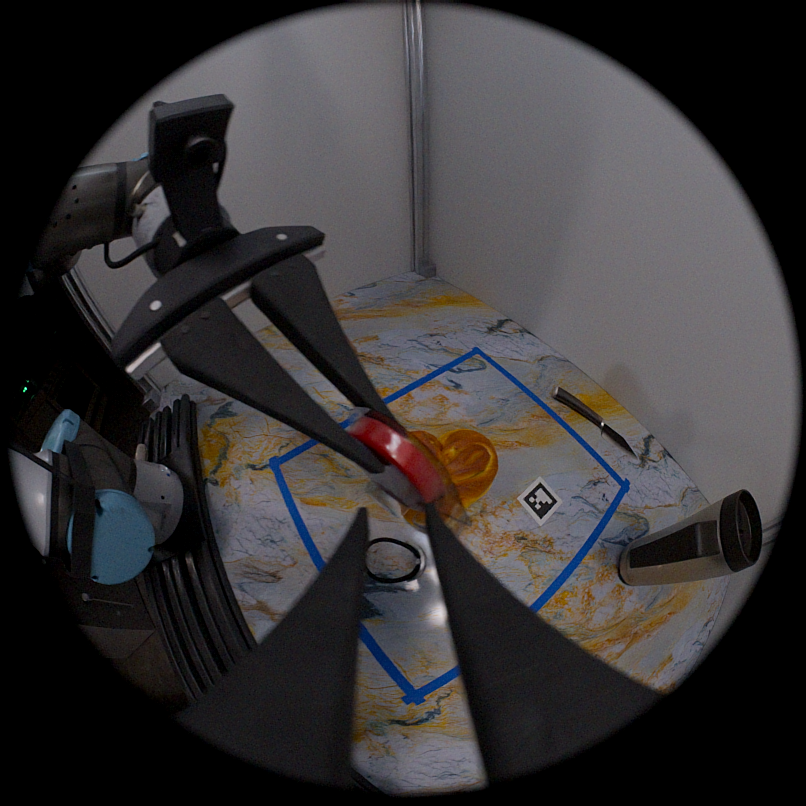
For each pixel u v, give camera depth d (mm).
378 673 173
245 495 315
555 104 168
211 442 372
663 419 308
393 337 523
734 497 82
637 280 262
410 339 516
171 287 79
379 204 526
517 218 392
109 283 244
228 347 93
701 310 181
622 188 195
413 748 96
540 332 502
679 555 103
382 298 630
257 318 553
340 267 600
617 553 231
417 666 179
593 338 392
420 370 459
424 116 353
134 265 270
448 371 455
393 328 543
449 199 496
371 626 213
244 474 337
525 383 432
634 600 179
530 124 230
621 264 273
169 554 205
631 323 308
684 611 127
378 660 185
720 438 197
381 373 458
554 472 323
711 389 202
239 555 258
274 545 273
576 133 186
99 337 262
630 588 192
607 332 359
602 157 185
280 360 496
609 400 398
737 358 144
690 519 132
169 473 259
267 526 289
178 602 171
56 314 1008
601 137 161
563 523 275
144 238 73
